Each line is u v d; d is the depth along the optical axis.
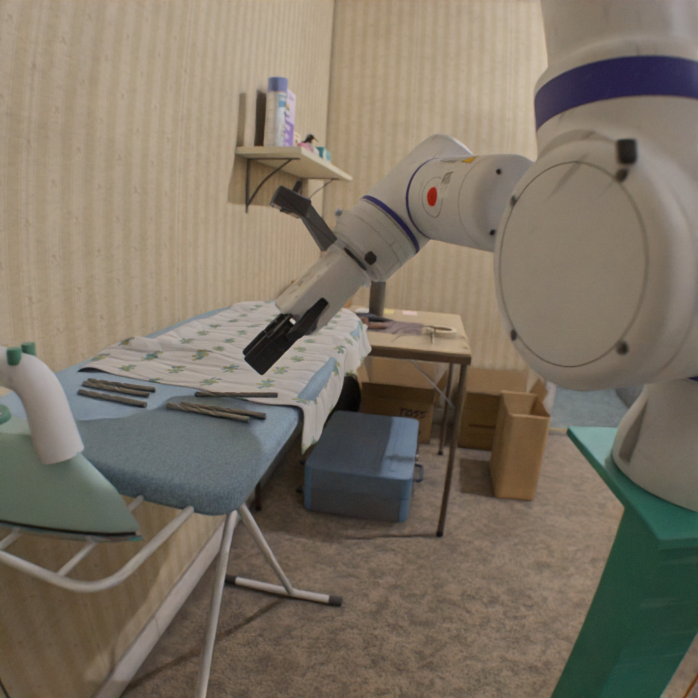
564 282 0.279
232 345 0.853
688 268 0.213
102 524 0.331
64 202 0.760
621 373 0.247
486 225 0.430
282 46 1.712
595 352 0.259
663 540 0.318
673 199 0.214
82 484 0.328
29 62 0.601
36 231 0.703
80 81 0.730
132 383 0.628
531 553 1.647
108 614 0.960
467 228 0.449
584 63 0.253
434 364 2.754
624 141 0.217
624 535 0.480
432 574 1.541
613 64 0.239
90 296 0.872
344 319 1.134
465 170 0.443
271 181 1.819
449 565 1.589
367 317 1.866
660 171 0.224
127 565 0.313
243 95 1.443
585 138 0.260
